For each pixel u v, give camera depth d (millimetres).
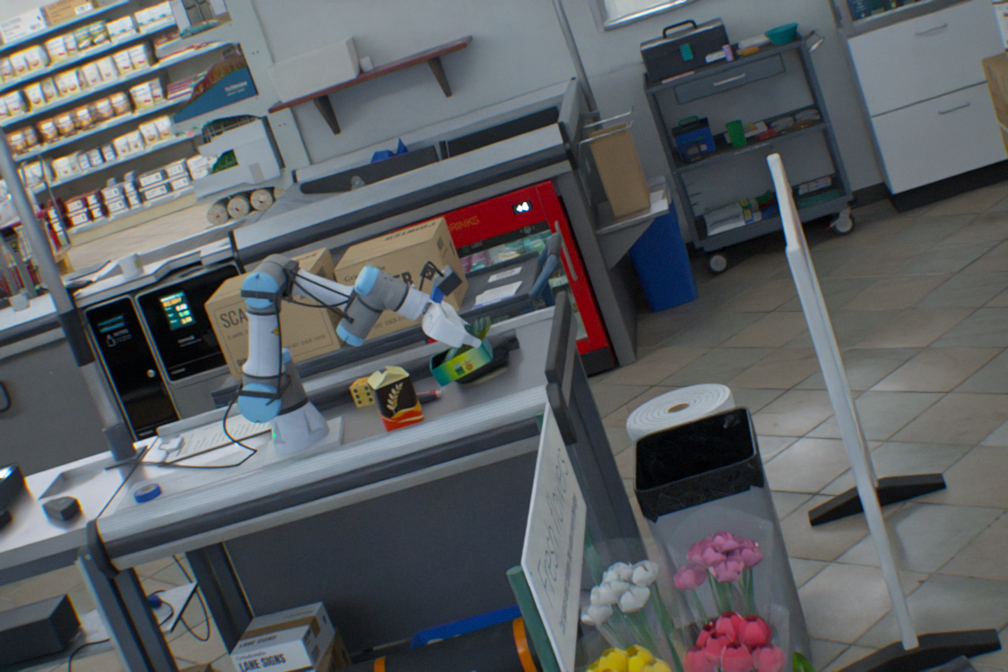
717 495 3765
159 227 15157
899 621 3708
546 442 2469
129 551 3715
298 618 4126
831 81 7569
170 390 6769
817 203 7282
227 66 7703
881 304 6284
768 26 7518
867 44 7138
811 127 7186
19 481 4323
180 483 3876
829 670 3873
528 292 4363
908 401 5283
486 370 3891
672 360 6491
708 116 7644
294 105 7467
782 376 5902
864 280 6635
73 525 3838
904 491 4600
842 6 7100
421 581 4428
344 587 4445
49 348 6738
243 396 3610
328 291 3653
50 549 3817
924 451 4874
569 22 7562
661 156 7706
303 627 4064
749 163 7692
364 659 4462
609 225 6568
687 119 7433
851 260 6962
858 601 4146
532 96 7553
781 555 3825
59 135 15824
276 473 3672
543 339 4029
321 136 7765
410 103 7702
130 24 15397
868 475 3620
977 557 4144
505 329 4209
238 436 4078
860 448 3604
